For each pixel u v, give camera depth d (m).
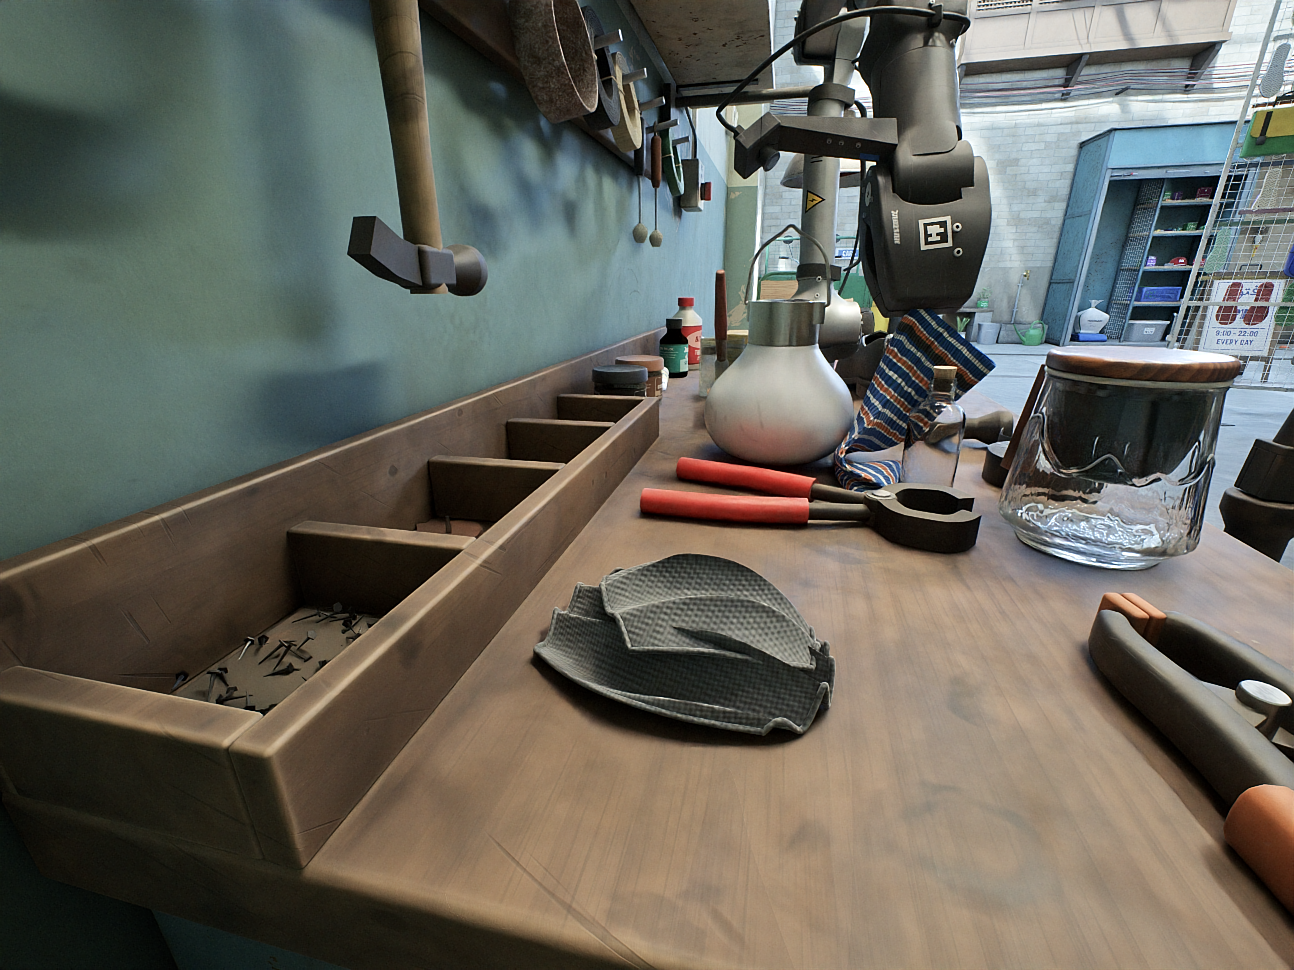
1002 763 0.201
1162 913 0.153
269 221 0.287
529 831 0.178
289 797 0.158
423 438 0.398
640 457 0.550
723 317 0.775
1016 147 7.052
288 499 0.290
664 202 1.178
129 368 0.230
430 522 0.398
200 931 0.236
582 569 0.341
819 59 0.697
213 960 0.242
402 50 0.282
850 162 1.000
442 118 0.421
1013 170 7.137
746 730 0.208
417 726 0.217
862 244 0.493
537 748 0.209
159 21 0.232
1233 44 6.302
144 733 0.160
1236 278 3.489
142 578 0.224
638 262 1.008
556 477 0.363
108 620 0.214
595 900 0.158
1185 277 7.030
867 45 0.494
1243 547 0.361
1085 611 0.293
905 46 0.453
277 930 0.180
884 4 0.459
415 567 0.277
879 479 0.429
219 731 0.158
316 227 0.316
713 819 0.181
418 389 0.417
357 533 0.283
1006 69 6.765
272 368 0.295
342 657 0.189
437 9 0.379
